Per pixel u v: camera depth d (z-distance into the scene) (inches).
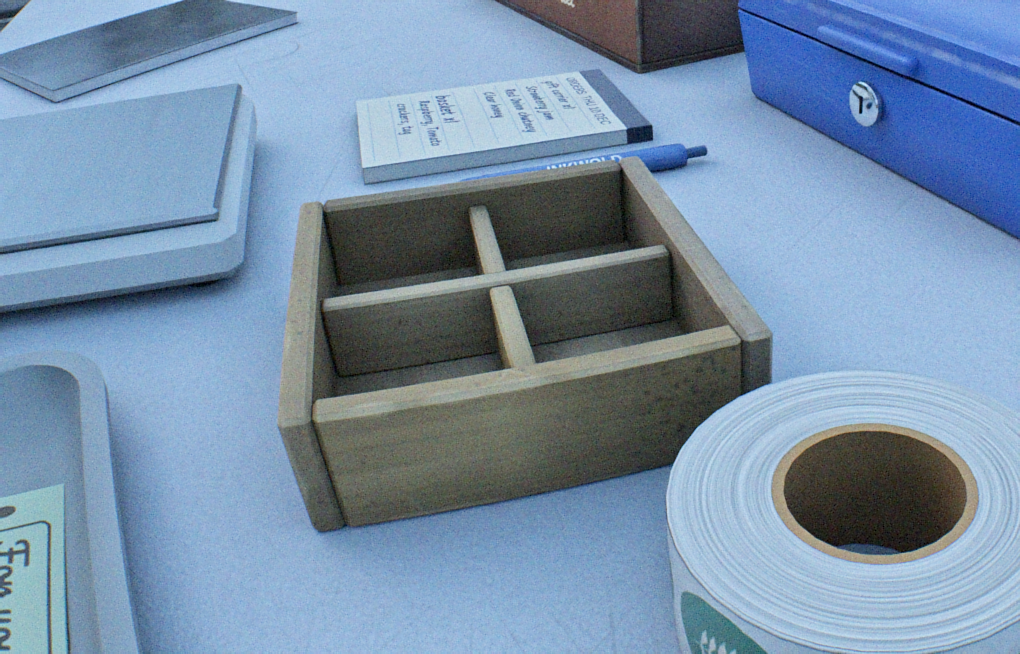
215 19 27.46
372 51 25.10
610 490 9.25
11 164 13.52
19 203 12.09
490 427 8.63
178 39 25.18
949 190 15.77
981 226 15.10
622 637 7.34
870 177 17.07
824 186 16.72
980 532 6.67
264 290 12.82
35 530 7.29
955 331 12.15
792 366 11.48
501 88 20.94
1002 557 6.39
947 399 8.38
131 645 5.73
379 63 24.00
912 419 8.11
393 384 10.45
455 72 23.21
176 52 24.22
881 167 17.50
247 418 9.93
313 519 8.18
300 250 11.00
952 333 12.11
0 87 22.00
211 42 25.33
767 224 15.30
